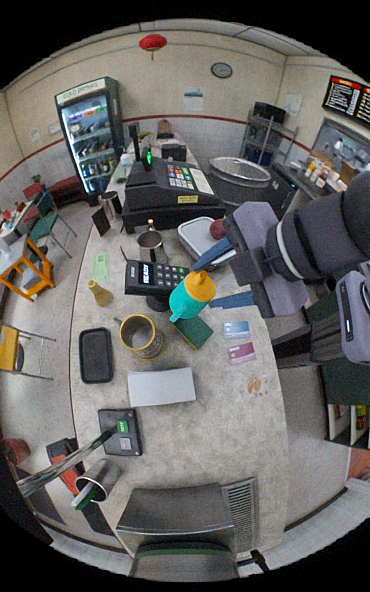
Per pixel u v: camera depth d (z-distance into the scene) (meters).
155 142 1.345
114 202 0.603
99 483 0.187
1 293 1.344
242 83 0.888
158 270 0.415
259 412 0.388
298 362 0.735
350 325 0.299
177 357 0.451
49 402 1.051
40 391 1.078
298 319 1.537
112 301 0.512
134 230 0.626
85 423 0.345
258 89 0.941
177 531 0.104
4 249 0.895
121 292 0.527
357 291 0.307
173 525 0.123
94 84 0.499
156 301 0.507
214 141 1.944
